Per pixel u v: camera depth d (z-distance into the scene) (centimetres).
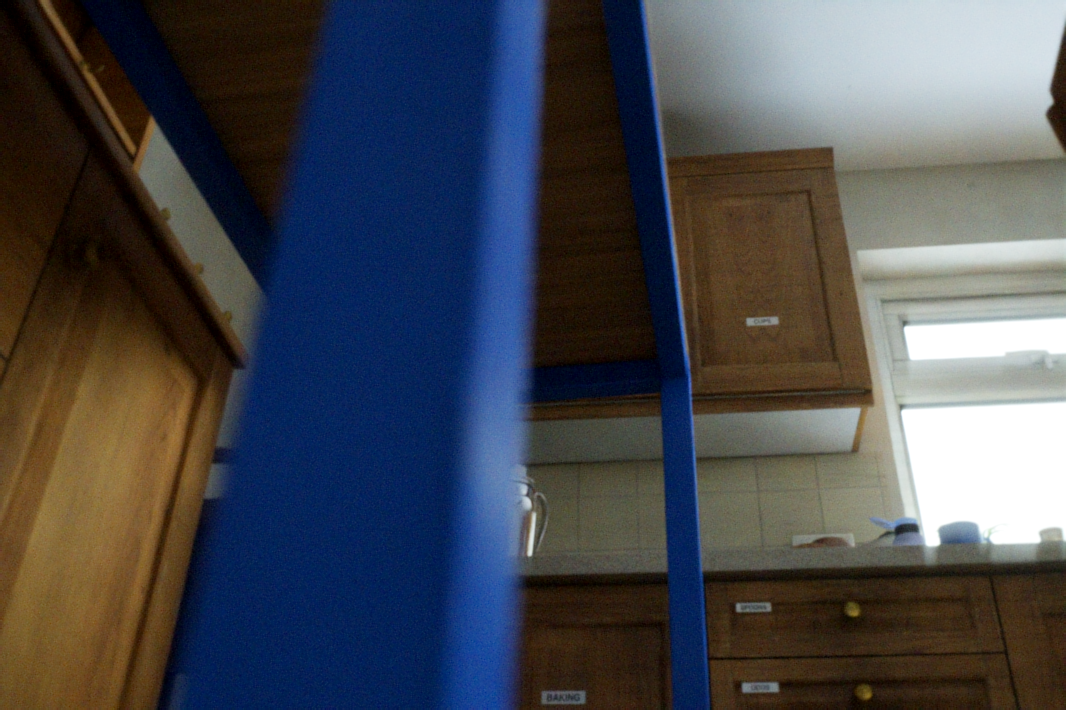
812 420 254.5
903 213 310.2
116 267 108.0
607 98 101.3
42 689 90.3
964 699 172.9
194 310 123.9
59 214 96.6
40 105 94.2
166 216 195.1
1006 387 288.1
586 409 249.9
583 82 99.8
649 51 95.3
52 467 93.8
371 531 14.2
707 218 276.4
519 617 190.8
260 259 117.3
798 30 280.0
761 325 254.9
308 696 13.0
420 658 13.1
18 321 89.6
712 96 299.8
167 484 116.3
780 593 187.2
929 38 280.6
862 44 283.1
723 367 249.3
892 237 305.6
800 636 182.4
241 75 100.1
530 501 211.9
